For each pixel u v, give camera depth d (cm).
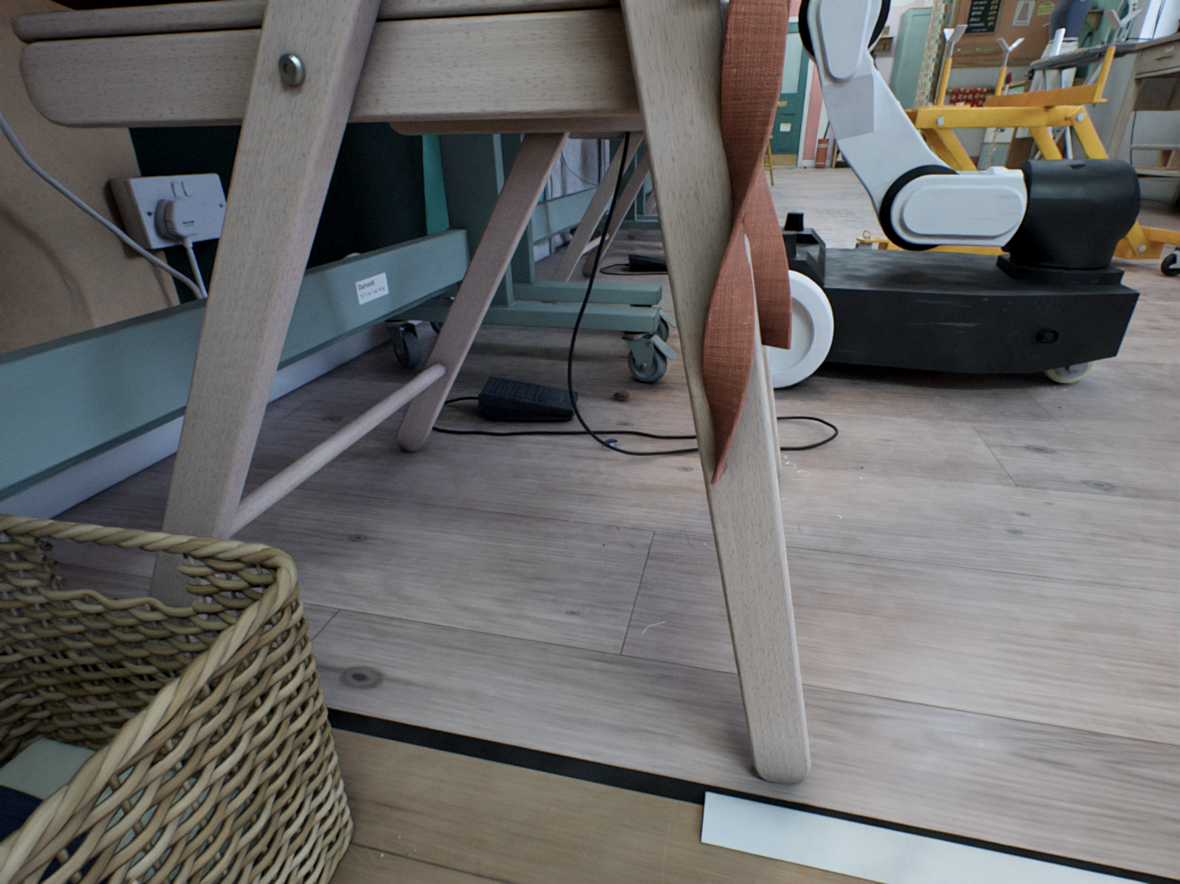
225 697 26.5
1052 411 97.8
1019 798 40.5
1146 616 55.7
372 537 68.7
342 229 122.1
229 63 29.9
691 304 28.2
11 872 18.0
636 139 142.5
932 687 48.8
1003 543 66.1
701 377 29.7
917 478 79.0
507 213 69.7
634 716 46.8
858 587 59.9
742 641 36.4
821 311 99.0
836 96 103.0
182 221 81.2
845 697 48.1
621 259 232.3
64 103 32.6
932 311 99.5
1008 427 92.6
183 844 24.8
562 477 80.5
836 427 88.9
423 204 151.0
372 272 80.7
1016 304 96.5
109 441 51.8
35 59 31.9
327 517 72.6
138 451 82.9
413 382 73.4
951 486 77.1
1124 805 40.0
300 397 107.8
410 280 90.0
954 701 47.6
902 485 77.5
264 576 32.2
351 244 125.3
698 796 41.1
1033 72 537.6
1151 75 345.7
